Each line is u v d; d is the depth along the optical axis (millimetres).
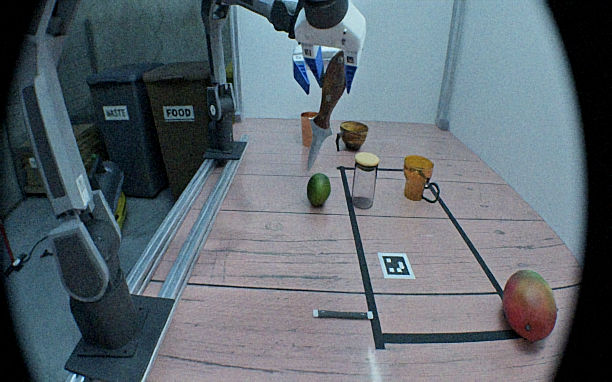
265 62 1309
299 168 951
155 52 2380
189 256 551
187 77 1808
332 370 405
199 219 652
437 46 1232
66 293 1489
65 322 1332
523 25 761
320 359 419
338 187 846
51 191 275
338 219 712
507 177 878
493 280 537
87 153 2451
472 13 1062
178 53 2384
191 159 2089
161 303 449
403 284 538
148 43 2349
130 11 2238
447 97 1284
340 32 356
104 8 2220
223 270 567
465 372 391
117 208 1951
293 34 658
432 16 1182
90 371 346
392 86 1320
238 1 715
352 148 1079
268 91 1362
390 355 422
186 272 543
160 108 1916
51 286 1519
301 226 688
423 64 1269
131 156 2162
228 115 928
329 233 666
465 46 1132
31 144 252
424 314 481
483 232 667
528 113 770
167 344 432
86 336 371
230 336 449
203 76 1816
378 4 1182
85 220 351
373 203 774
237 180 879
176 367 403
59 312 1377
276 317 479
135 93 1934
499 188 850
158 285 531
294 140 1165
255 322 471
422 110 1355
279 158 1017
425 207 759
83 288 311
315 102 1372
